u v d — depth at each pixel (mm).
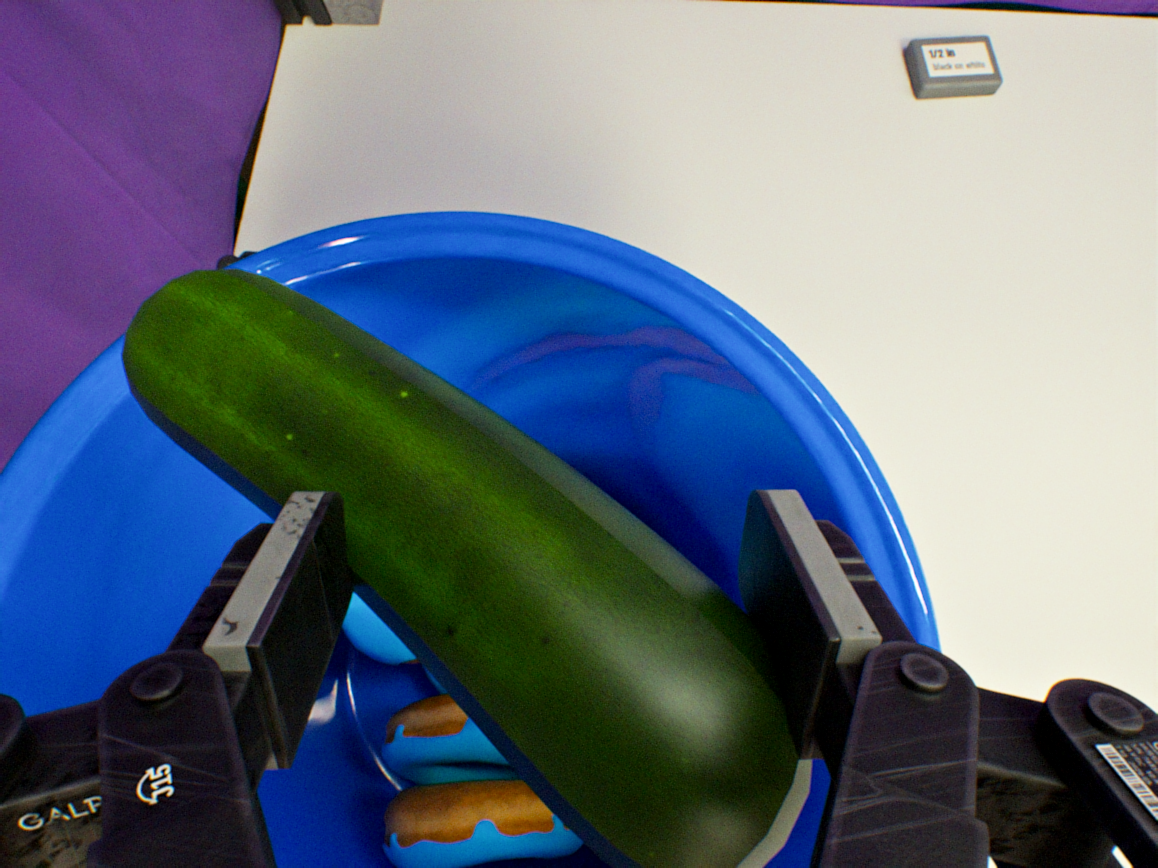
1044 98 552
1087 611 437
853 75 561
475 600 110
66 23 358
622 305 225
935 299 502
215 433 125
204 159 493
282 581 94
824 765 212
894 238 517
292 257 219
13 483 199
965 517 456
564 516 115
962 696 77
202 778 67
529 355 285
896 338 494
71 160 367
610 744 99
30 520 200
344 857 317
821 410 200
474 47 577
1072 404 477
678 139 546
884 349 491
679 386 249
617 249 216
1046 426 473
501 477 119
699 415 255
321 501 111
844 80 560
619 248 216
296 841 300
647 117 553
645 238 521
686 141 545
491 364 297
